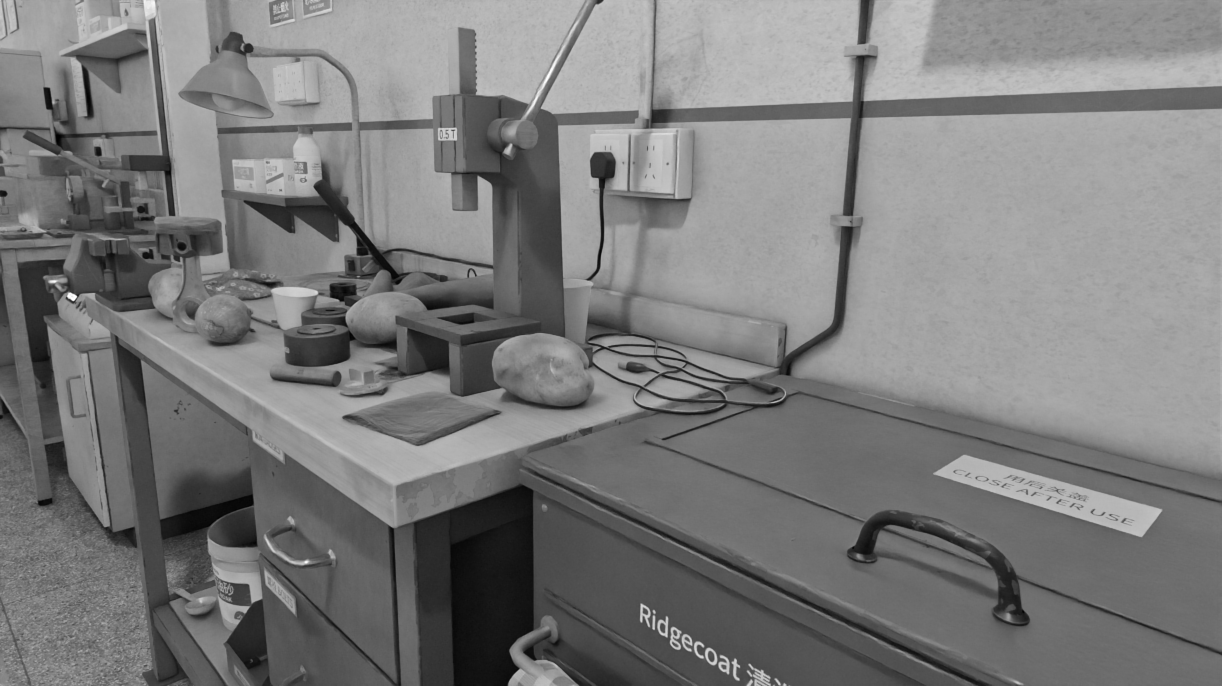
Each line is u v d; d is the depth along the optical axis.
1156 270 0.747
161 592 1.637
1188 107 0.712
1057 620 0.474
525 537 0.868
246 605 1.517
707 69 1.095
